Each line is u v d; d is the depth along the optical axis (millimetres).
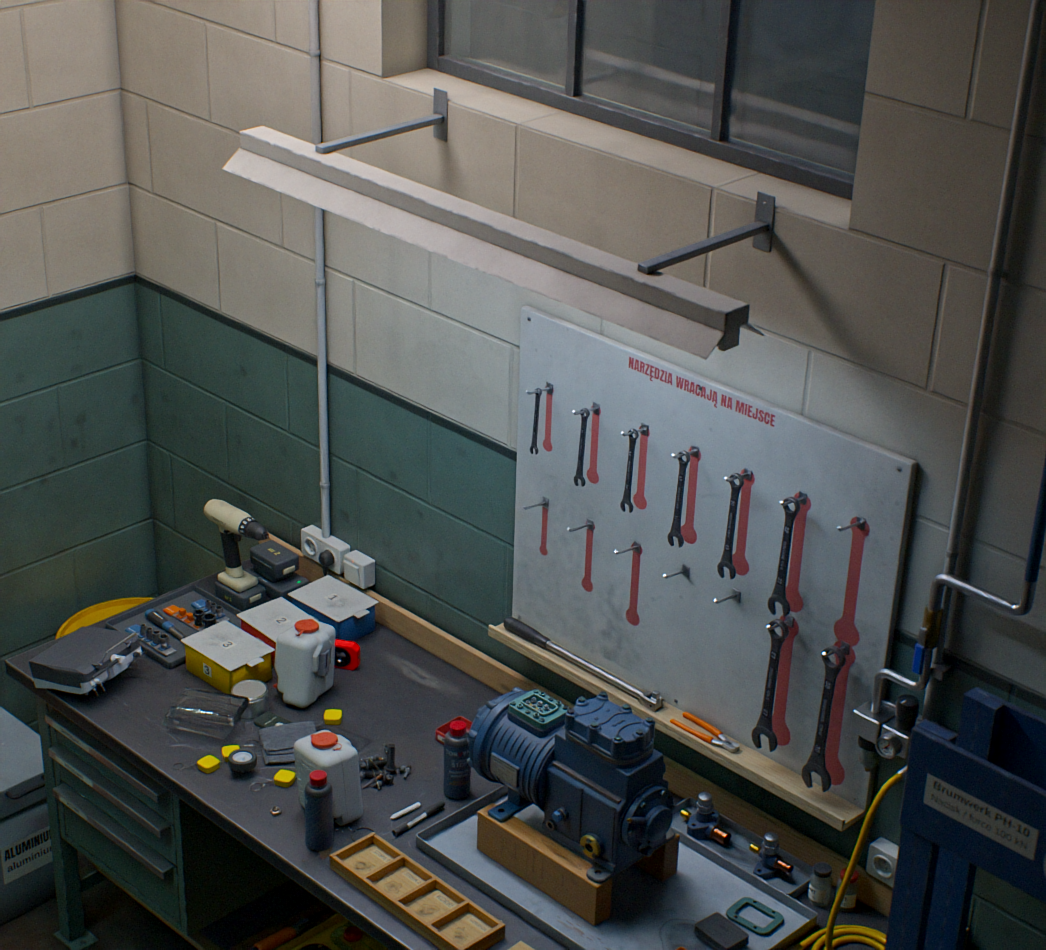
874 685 3708
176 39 4677
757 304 3669
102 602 5484
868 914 3932
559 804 3904
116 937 5067
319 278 4558
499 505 4402
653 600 4117
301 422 4838
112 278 5102
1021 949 3741
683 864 4048
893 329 3467
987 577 3503
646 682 4220
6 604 5252
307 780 4112
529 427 4214
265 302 4777
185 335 5075
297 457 4900
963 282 3331
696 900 3950
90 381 5174
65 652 4543
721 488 3869
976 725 3298
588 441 4097
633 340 3931
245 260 4778
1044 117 3123
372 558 4816
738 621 3959
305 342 4716
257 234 4708
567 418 4119
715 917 3862
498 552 4460
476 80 4187
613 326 3958
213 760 4297
